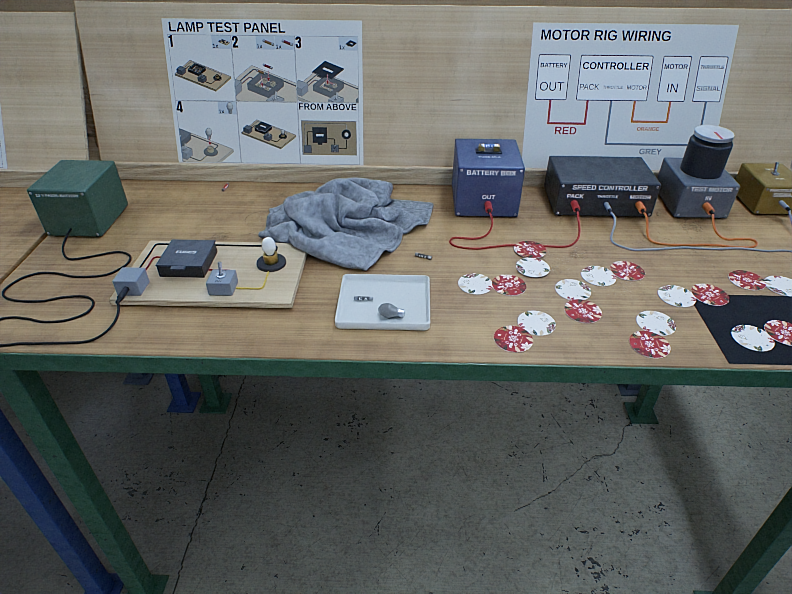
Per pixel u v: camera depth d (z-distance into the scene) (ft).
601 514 5.347
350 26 3.874
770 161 4.120
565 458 5.838
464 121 4.074
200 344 2.841
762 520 5.306
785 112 4.001
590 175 3.763
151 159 4.223
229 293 3.054
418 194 4.090
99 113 4.116
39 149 4.105
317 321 2.984
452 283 3.251
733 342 2.867
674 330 2.936
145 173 4.211
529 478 5.650
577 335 2.907
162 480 5.612
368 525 5.249
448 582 4.843
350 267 3.334
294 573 4.898
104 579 4.646
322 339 2.874
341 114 4.076
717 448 5.944
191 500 5.442
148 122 4.130
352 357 2.774
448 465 5.765
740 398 6.490
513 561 4.989
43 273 3.300
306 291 3.186
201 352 2.796
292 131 4.126
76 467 3.605
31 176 4.088
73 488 3.692
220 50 3.947
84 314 3.008
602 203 3.767
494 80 3.974
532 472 5.704
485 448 5.931
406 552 5.049
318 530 5.208
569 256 3.473
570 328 2.949
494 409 6.345
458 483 5.601
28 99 4.043
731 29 3.824
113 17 3.892
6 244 3.549
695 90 3.963
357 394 6.511
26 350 2.801
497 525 5.255
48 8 4.162
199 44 3.937
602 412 6.319
